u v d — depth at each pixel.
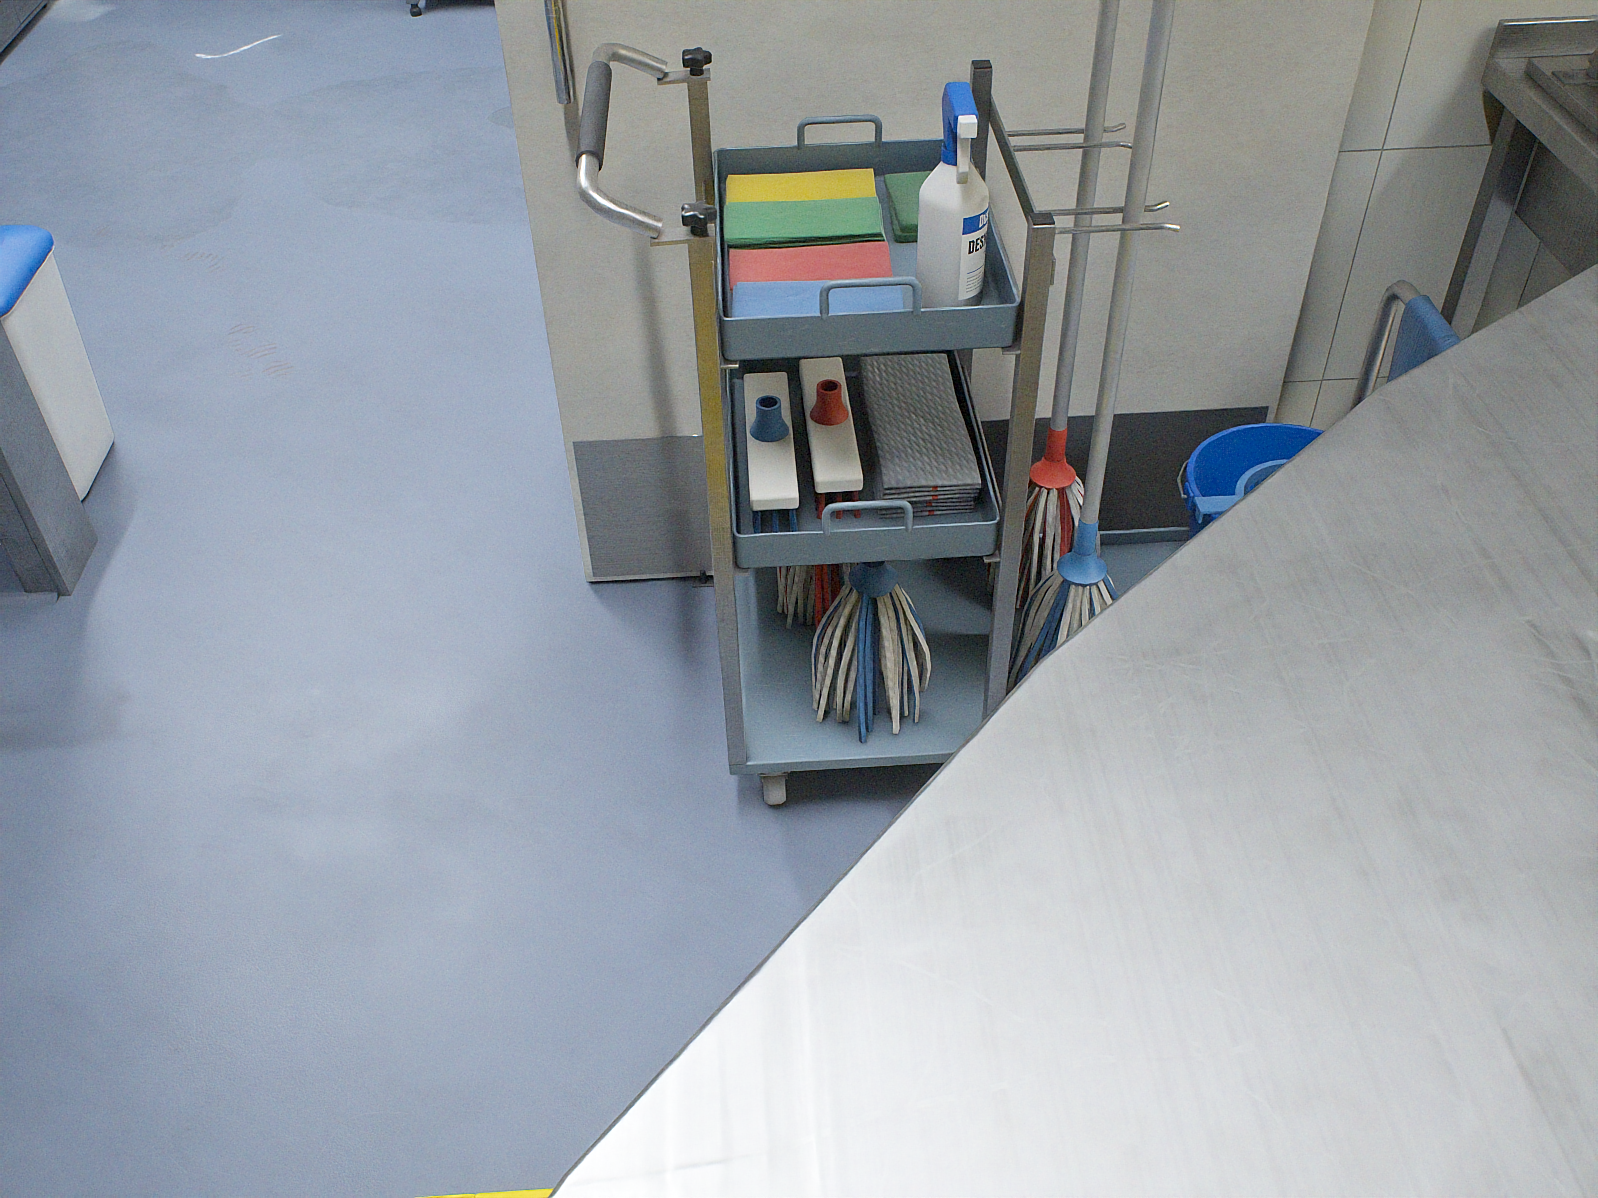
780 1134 0.105
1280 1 1.913
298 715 2.307
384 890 2.047
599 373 2.235
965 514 1.849
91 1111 1.804
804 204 1.780
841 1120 0.106
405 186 3.700
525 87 1.932
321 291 3.310
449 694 2.335
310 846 2.109
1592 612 0.144
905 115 1.988
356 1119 1.788
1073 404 2.324
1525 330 0.183
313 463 2.814
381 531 2.652
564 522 2.660
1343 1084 0.107
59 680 2.378
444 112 4.038
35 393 2.543
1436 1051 0.109
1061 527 2.114
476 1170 1.736
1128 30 1.927
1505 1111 0.105
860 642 1.946
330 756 2.240
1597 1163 0.102
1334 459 0.164
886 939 0.117
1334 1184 0.101
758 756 2.021
